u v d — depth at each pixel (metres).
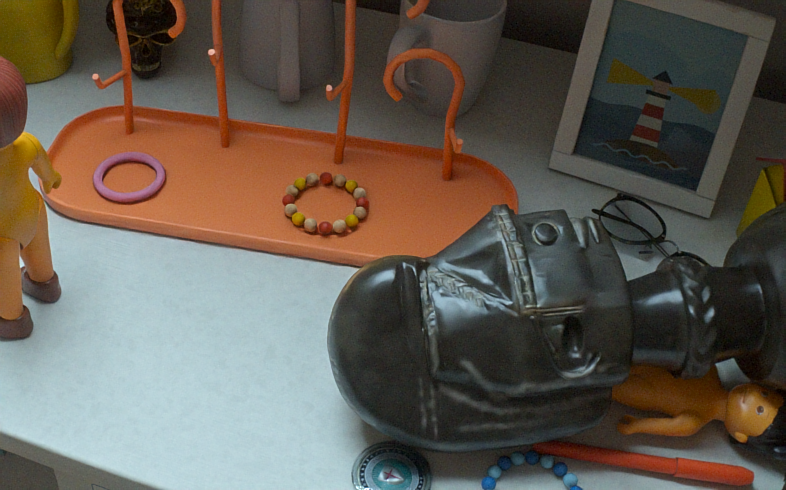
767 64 0.846
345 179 0.724
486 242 0.531
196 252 0.680
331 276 0.665
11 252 0.568
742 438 0.543
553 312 0.507
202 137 0.771
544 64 0.870
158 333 0.624
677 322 0.515
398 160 0.755
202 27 0.902
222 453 0.557
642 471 0.550
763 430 0.535
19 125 0.519
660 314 0.518
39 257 0.610
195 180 0.732
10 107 0.505
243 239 0.675
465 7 0.799
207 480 0.543
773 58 0.829
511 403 0.522
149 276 0.661
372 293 0.523
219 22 0.686
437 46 0.743
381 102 0.818
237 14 0.920
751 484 0.541
